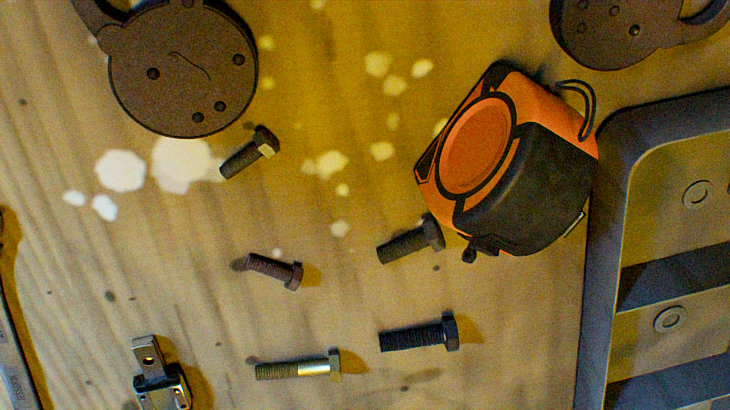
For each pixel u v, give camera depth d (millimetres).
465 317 425
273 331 403
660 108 349
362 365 433
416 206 370
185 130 307
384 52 316
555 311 437
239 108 306
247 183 343
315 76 317
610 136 349
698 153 378
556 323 443
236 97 303
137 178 330
